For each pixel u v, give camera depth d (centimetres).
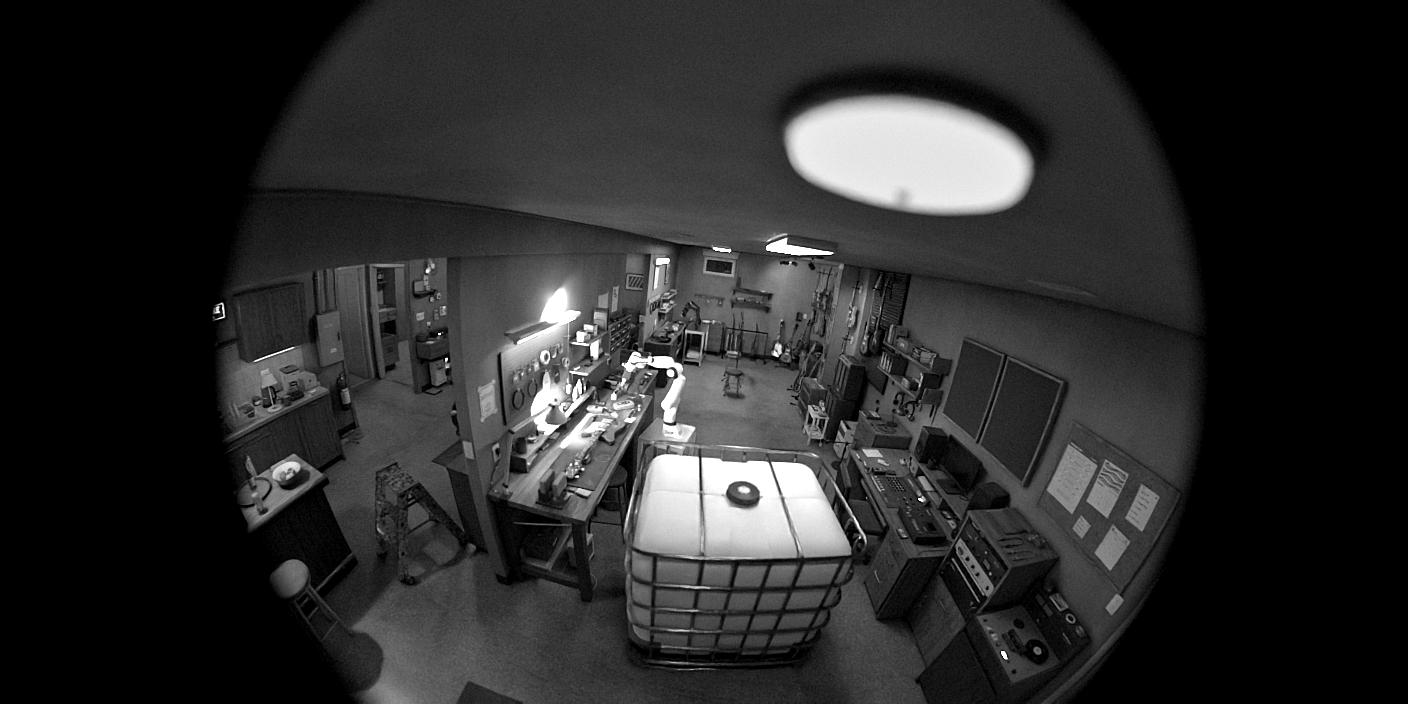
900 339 373.8
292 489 121.9
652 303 620.1
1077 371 151.0
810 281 865.8
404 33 14.4
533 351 239.6
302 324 223.6
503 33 18.4
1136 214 22.9
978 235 73.0
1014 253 80.0
